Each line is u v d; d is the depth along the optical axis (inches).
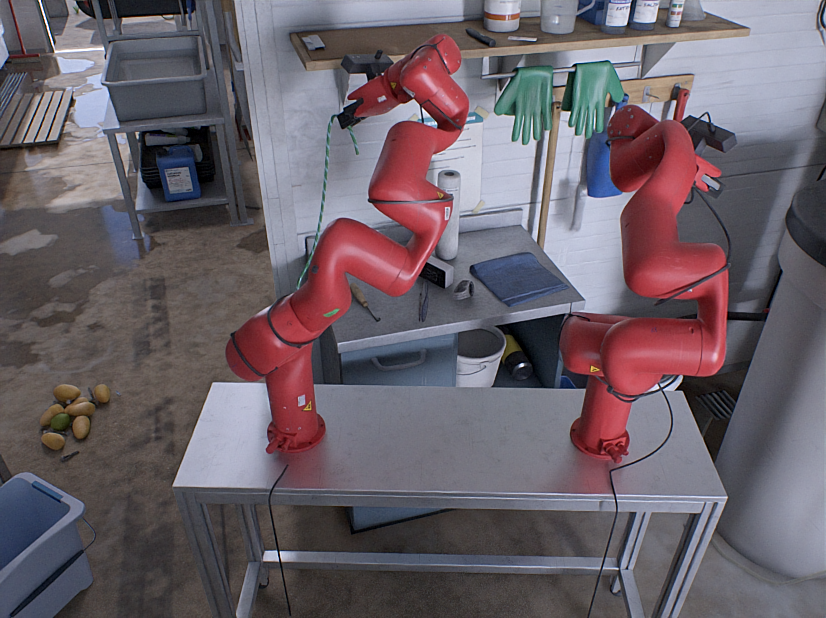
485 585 81.96
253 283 133.89
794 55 81.59
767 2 76.53
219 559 61.90
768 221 96.31
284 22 63.48
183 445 99.65
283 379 53.27
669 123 44.44
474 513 90.37
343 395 62.76
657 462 56.56
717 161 87.48
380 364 68.99
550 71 64.26
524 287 72.09
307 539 86.95
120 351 116.81
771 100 84.42
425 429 59.39
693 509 54.77
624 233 41.99
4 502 77.39
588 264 91.25
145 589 81.21
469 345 84.60
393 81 52.04
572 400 62.46
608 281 94.07
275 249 76.56
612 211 87.27
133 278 135.00
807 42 81.06
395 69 51.83
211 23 127.95
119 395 107.39
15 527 79.56
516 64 68.21
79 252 142.76
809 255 63.85
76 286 132.59
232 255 142.25
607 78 66.34
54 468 95.99
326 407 61.48
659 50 73.14
